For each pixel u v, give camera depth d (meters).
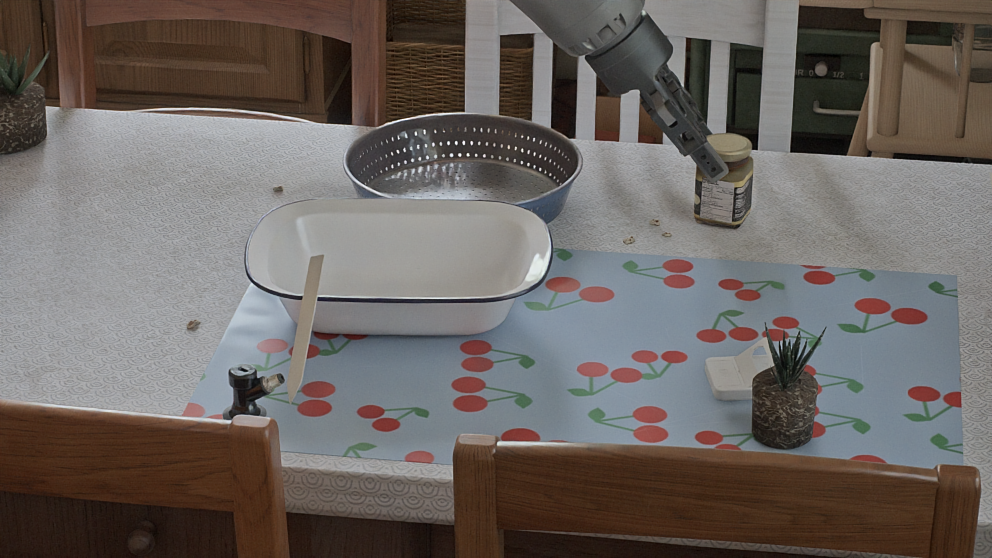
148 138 2.670
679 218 2.497
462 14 4.753
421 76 4.565
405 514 2.065
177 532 2.157
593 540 2.124
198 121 2.708
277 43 4.394
